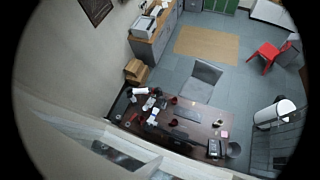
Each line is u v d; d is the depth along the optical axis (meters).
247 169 1.933
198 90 2.130
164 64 2.963
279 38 2.973
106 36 1.837
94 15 1.507
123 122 1.759
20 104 0.297
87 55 1.624
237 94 2.493
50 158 0.139
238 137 2.167
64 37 1.249
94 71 1.833
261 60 2.755
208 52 2.975
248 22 3.286
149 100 1.838
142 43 2.298
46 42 1.088
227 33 3.169
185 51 3.052
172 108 1.772
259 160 1.961
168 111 1.760
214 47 3.019
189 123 1.666
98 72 1.918
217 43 3.062
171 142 1.581
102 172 0.177
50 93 1.282
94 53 1.728
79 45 1.461
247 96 2.453
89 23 1.487
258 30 3.137
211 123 1.637
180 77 2.780
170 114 1.740
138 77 2.561
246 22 3.291
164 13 2.521
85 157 0.205
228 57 2.866
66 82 1.443
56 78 1.306
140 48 2.462
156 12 2.450
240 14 3.444
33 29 0.925
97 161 0.212
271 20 3.036
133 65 2.450
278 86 2.459
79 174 0.140
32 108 0.632
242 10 3.514
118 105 2.655
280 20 2.894
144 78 2.695
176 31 3.361
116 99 2.638
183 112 1.718
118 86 2.563
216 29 3.264
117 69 2.358
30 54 0.976
